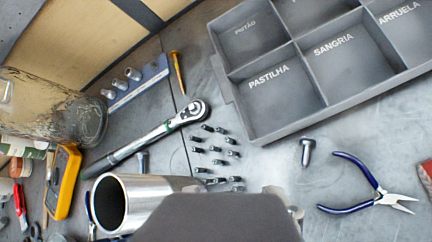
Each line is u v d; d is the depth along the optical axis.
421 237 0.191
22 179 0.636
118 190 0.239
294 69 0.292
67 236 0.422
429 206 0.194
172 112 0.377
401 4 0.239
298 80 0.287
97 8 0.356
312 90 0.276
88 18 0.367
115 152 0.393
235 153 0.295
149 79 0.415
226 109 0.332
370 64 0.248
